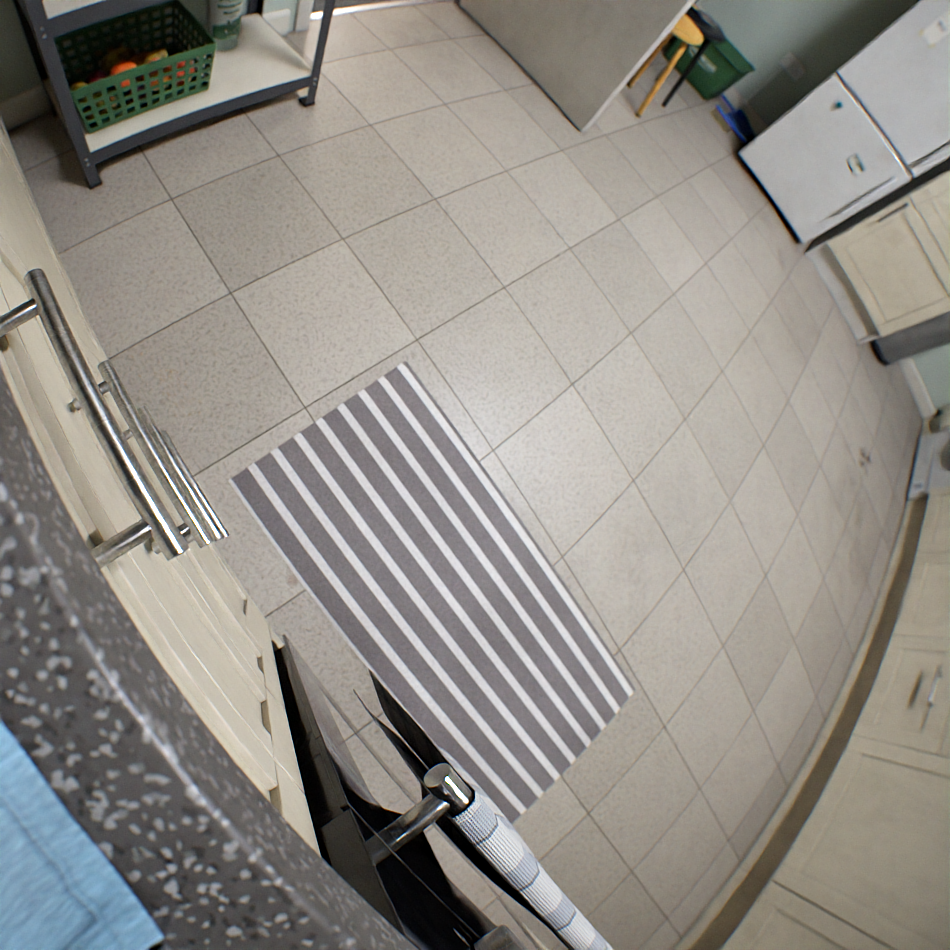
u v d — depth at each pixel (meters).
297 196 1.207
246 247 1.134
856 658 1.224
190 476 0.595
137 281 1.051
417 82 1.452
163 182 1.138
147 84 0.967
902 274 1.414
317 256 1.167
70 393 0.370
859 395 1.656
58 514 0.116
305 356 1.088
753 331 1.514
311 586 0.947
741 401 1.388
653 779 0.960
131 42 1.113
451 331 1.188
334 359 1.101
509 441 1.139
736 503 1.263
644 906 0.837
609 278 1.376
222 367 1.040
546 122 1.545
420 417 1.100
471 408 1.141
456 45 1.579
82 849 0.072
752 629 1.155
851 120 1.300
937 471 1.497
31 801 0.072
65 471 0.227
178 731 0.097
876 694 1.006
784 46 1.669
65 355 0.203
